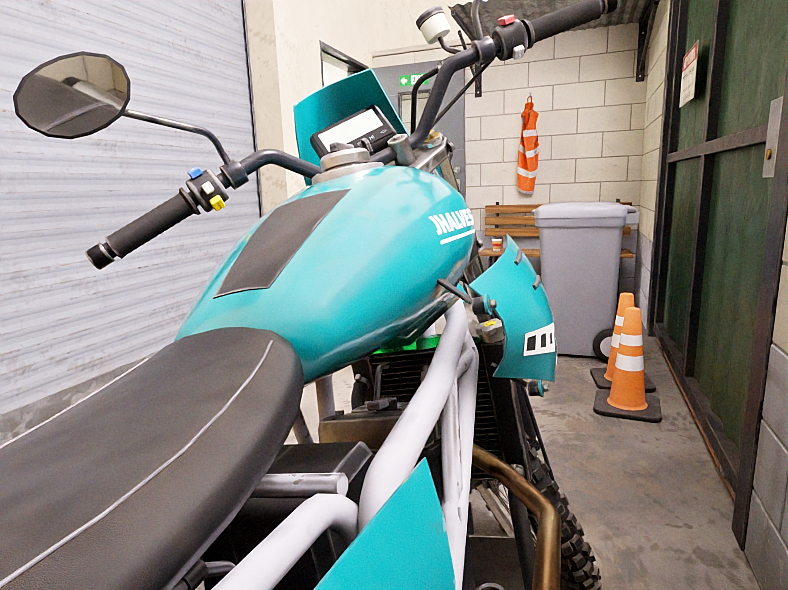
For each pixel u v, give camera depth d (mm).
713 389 1970
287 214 526
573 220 2748
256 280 425
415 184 563
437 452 590
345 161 623
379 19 4773
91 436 278
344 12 4080
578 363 2860
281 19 3243
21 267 2020
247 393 295
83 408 331
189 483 222
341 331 399
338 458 468
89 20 2256
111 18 2359
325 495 332
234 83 3209
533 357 574
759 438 1297
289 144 3391
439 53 4438
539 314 583
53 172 2125
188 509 209
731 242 1824
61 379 2200
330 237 458
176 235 2794
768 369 1258
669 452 1895
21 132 1998
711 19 2303
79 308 2266
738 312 1709
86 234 2285
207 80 2973
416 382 834
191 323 422
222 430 261
